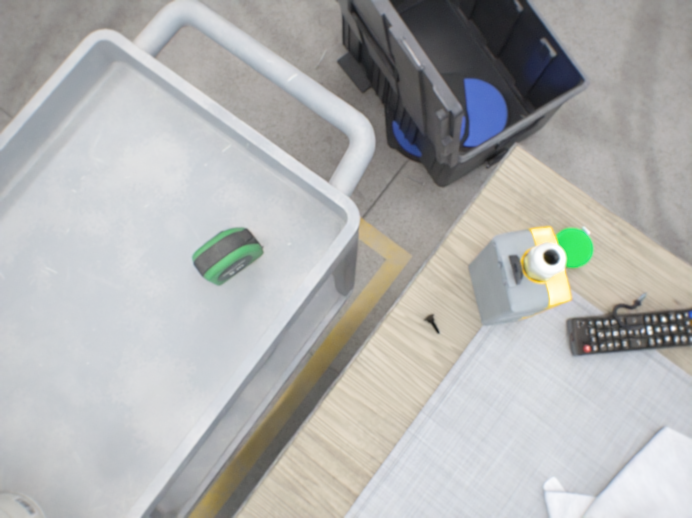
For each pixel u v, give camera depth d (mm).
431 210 1520
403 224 1514
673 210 1518
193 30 1611
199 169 724
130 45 692
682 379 660
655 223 1512
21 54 1601
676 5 1619
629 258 687
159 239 709
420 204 1523
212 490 1402
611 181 1532
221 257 632
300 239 708
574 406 655
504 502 638
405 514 636
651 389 658
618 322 642
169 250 706
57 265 704
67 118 734
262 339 632
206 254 633
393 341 671
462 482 642
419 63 902
